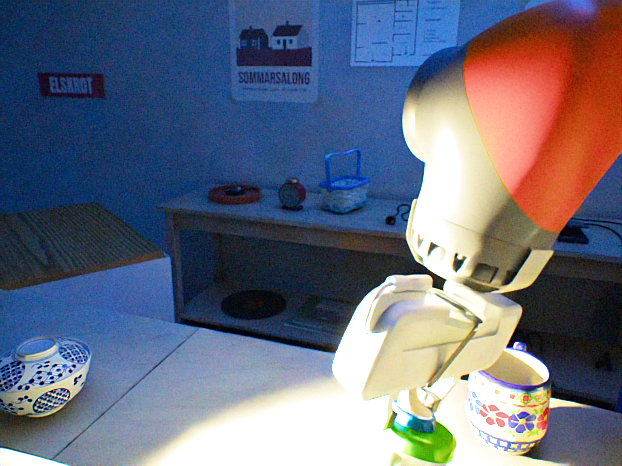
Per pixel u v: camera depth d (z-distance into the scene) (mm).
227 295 2330
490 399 542
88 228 1736
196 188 2454
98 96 2494
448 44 1891
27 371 579
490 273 350
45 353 599
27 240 1605
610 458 562
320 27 2037
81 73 2491
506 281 353
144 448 562
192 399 647
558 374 1740
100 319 855
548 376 542
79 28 2428
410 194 2099
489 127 321
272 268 2433
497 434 544
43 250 1516
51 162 2723
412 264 2182
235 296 2307
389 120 2045
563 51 295
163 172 2494
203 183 2433
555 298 2017
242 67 2197
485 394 546
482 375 548
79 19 2414
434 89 364
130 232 1698
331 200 1890
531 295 2046
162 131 2430
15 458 365
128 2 2301
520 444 541
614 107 303
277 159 2263
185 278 2632
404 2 1903
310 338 1955
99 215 1897
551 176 316
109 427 595
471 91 328
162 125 2421
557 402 649
